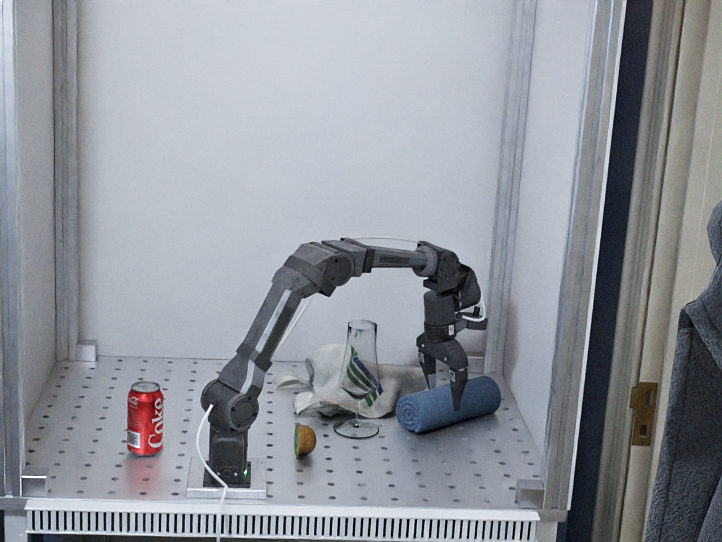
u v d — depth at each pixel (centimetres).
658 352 244.0
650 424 248.0
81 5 254.7
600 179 202.1
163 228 268.2
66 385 258.2
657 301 241.2
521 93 260.7
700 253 238.8
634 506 252.8
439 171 268.3
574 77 222.9
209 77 260.1
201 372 269.0
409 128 265.4
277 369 273.1
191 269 271.0
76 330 271.7
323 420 248.5
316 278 217.2
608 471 259.6
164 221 267.8
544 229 241.9
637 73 257.1
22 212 225.9
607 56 196.8
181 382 263.1
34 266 240.2
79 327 273.1
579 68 219.6
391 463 231.6
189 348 275.8
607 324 272.6
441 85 263.3
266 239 270.2
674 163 234.0
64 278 266.8
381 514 213.2
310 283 217.2
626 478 251.8
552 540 220.3
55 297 266.9
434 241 272.4
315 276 217.2
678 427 123.8
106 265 269.7
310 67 260.7
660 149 234.0
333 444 238.1
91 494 213.7
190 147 263.8
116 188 265.3
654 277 239.9
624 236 261.7
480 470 230.8
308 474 225.4
